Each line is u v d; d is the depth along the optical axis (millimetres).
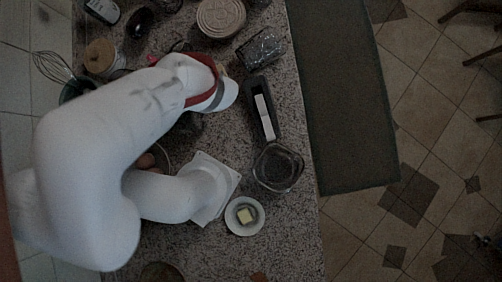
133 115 234
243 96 684
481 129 1439
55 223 197
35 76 550
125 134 218
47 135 175
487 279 1417
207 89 405
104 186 199
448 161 1462
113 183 211
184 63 371
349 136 1524
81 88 571
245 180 681
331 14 1540
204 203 523
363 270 1509
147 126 252
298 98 670
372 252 1505
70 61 678
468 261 1436
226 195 618
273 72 677
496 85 1428
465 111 1452
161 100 279
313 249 662
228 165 686
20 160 488
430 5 1478
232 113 687
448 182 1461
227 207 664
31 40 541
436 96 1474
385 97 1504
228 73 689
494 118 1300
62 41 648
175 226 699
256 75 681
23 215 216
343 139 1528
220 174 611
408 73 1493
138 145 240
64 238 204
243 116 684
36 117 545
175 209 411
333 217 1533
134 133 230
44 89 577
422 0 1483
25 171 255
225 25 626
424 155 1479
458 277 1441
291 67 672
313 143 1545
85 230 200
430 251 1466
